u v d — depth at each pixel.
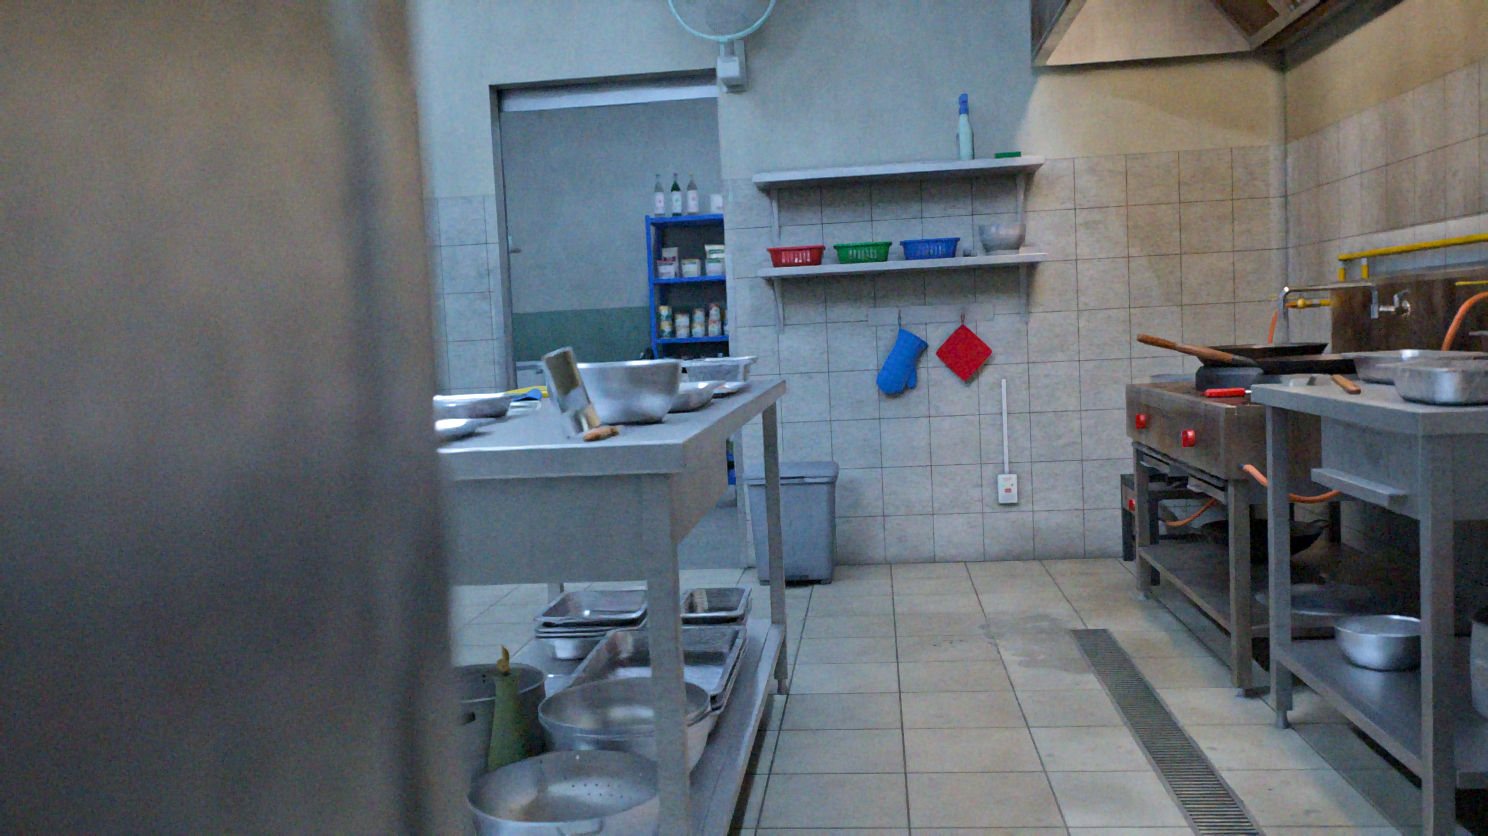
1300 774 2.594
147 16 0.227
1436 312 3.349
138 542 0.218
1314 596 3.251
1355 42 4.070
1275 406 2.705
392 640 0.340
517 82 5.105
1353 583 3.510
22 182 0.192
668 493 1.577
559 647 3.017
